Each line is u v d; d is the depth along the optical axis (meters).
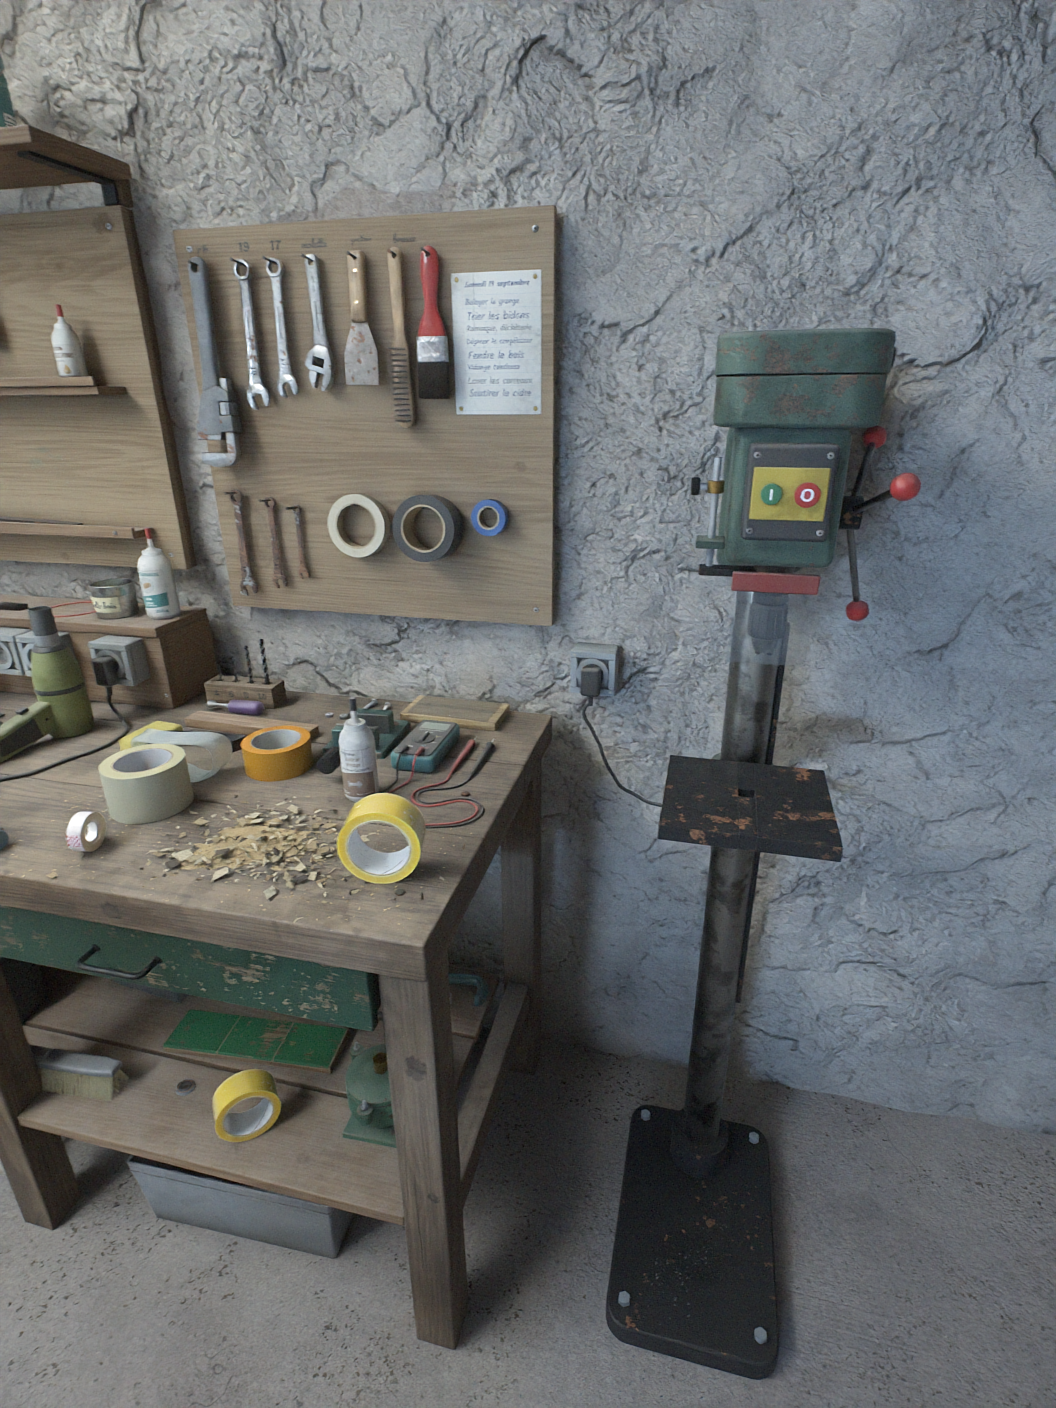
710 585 1.314
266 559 1.459
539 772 1.468
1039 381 1.089
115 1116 1.296
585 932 1.662
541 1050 1.781
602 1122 1.603
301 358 1.295
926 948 1.469
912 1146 1.548
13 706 1.498
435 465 1.308
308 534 1.417
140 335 1.346
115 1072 1.321
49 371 1.417
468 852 1.006
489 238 1.154
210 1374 1.193
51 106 1.283
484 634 1.461
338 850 0.925
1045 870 1.354
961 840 1.373
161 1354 1.219
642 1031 1.723
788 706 1.348
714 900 1.230
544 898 1.656
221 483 1.422
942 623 1.235
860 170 1.043
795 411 0.756
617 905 1.609
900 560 1.217
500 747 1.309
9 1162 1.343
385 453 1.322
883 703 1.315
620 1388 1.173
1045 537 1.153
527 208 1.127
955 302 1.073
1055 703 1.244
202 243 1.263
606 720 1.468
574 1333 1.242
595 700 1.448
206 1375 1.192
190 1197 1.356
